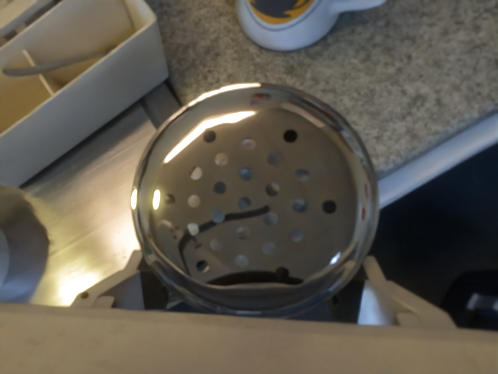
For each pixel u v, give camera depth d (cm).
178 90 35.9
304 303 11.9
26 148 32.4
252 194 11.8
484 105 30.2
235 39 35.3
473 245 107.2
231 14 35.7
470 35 31.1
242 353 9.1
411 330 9.3
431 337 9.0
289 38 31.9
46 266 36.1
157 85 36.1
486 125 34.8
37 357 9.6
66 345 9.8
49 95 37.3
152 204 12.6
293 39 32.0
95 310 11.0
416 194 112.5
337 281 11.7
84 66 36.7
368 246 11.6
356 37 33.0
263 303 11.9
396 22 32.5
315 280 11.5
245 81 34.4
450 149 35.1
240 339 9.5
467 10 31.5
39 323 10.7
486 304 81.1
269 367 8.7
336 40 33.3
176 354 9.2
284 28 31.0
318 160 11.4
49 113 30.1
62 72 35.8
